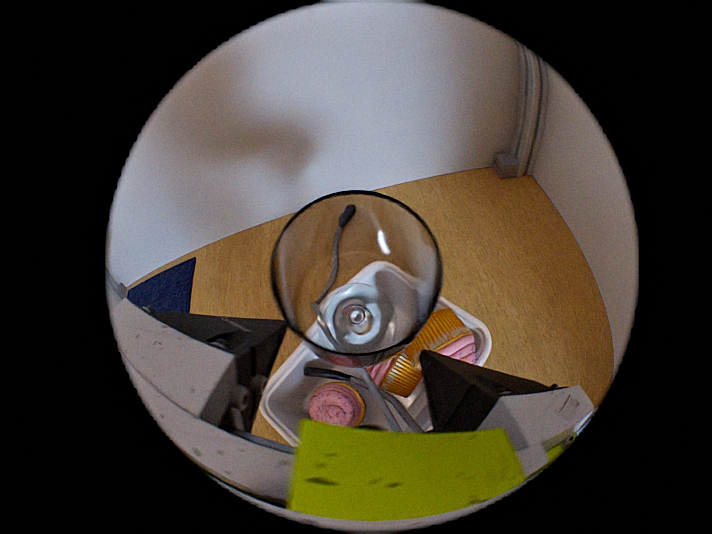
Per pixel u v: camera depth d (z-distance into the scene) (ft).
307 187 1.327
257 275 1.281
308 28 0.586
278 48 0.640
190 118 0.752
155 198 1.010
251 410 0.212
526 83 0.846
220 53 0.511
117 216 0.883
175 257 1.460
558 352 0.854
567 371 0.796
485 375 0.262
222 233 1.430
